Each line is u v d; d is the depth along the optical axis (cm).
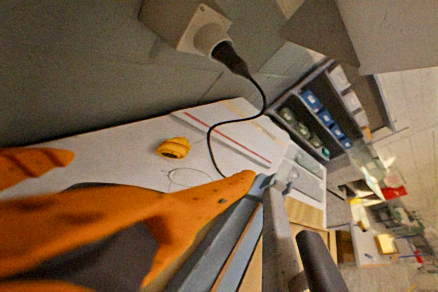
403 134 218.4
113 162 19.5
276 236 15.9
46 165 5.5
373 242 175.2
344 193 298.7
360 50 30.4
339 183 231.5
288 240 16.6
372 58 26.9
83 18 11.0
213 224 24.2
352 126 201.4
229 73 33.7
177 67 21.7
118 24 12.6
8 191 13.3
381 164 281.3
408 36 14.7
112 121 22.6
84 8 10.6
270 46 35.4
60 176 15.8
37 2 9.1
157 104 26.3
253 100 79.6
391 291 261.8
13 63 10.7
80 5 10.3
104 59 14.5
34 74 11.9
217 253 19.2
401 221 440.7
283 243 15.5
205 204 5.5
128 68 16.7
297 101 167.6
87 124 20.0
